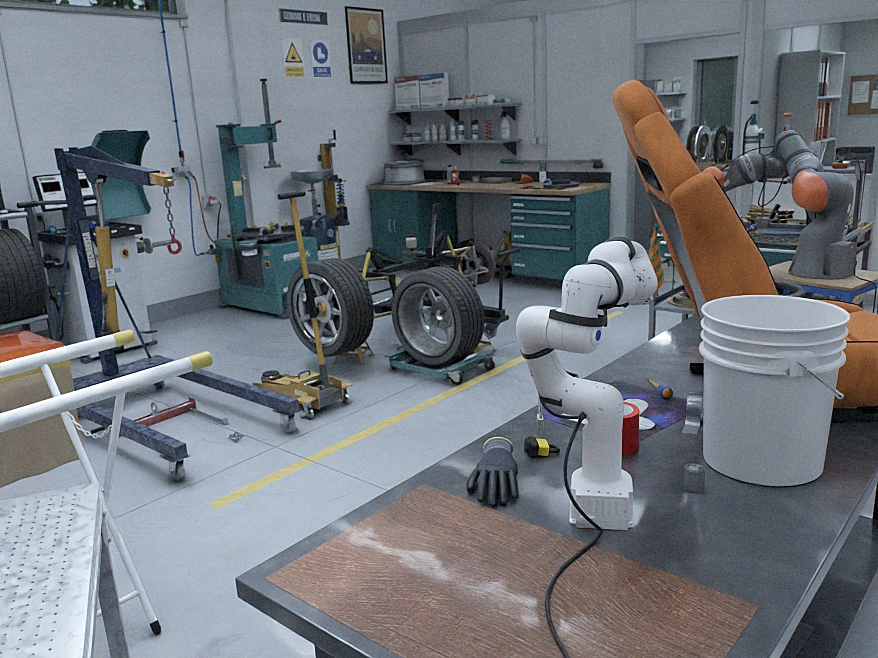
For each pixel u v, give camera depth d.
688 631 1.212
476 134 7.667
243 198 6.738
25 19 5.371
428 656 1.186
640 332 5.440
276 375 4.537
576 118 7.071
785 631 1.210
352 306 4.580
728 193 8.341
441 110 8.079
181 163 6.390
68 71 5.644
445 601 1.318
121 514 3.240
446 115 8.051
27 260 5.019
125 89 5.993
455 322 4.528
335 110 7.676
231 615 2.535
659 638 1.200
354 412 4.236
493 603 1.306
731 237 1.819
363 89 7.926
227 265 6.654
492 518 1.579
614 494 1.502
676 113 8.972
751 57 5.947
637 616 1.254
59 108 5.633
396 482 3.398
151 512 3.244
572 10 6.835
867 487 1.631
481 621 1.262
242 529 3.070
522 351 1.487
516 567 1.406
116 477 3.588
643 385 2.284
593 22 6.734
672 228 2.002
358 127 7.949
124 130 5.816
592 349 1.386
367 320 4.688
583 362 4.865
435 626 1.255
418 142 8.029
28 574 1.430
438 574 1.396
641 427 1.975
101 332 4.265
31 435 2.654
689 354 2.542
